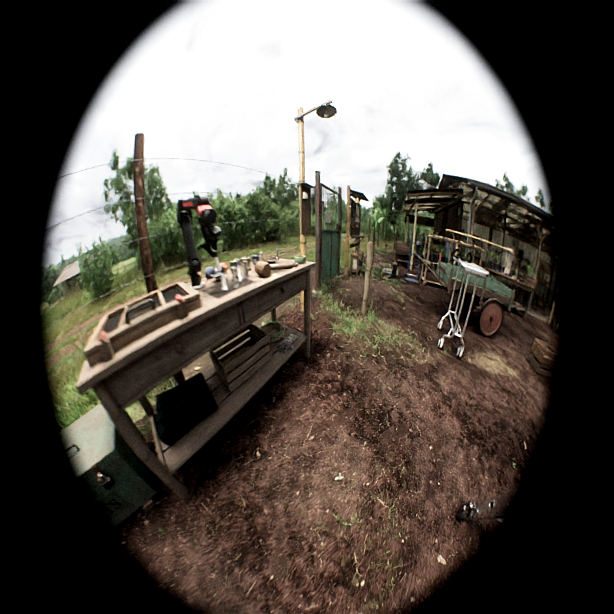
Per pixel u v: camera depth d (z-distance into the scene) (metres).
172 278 5.441
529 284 1.306
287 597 0.211
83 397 0.534
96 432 0.251
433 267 5.577
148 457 0.355
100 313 2.644
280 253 8.871
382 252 9.549
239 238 11.592
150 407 0.681
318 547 0.401
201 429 0.692
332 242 3.526
